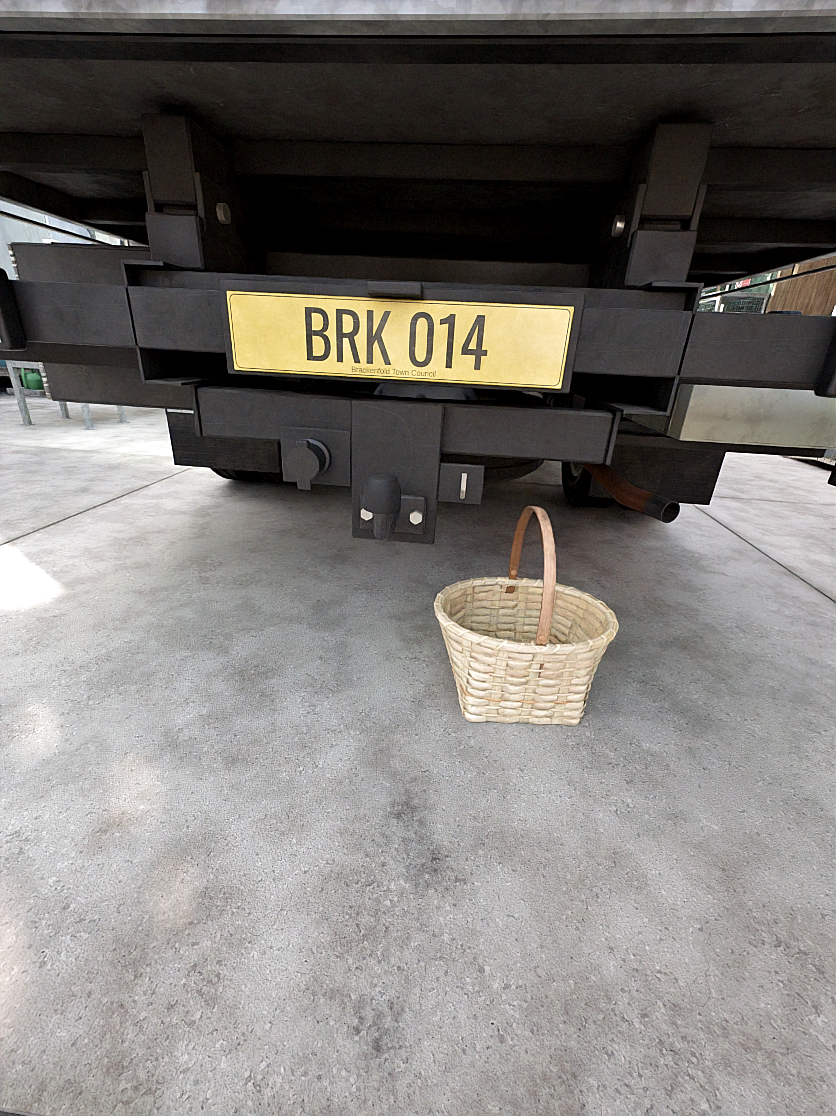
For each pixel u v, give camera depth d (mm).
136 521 1778
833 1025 512
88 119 850
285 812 707
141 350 796
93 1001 499
